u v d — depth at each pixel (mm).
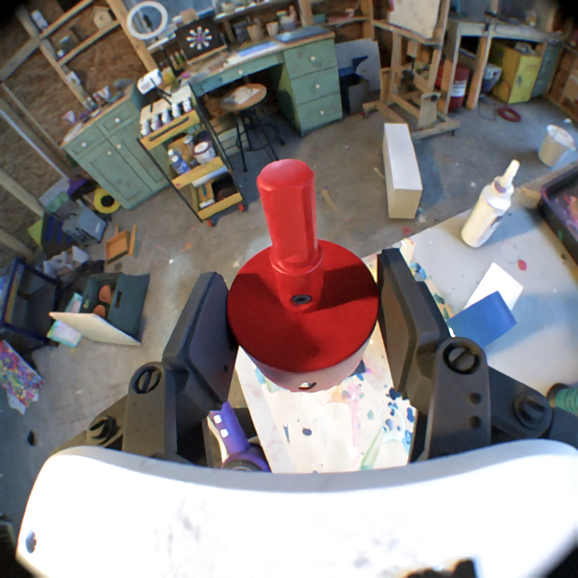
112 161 1541
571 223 373
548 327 326
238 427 394
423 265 425
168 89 1284
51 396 1464
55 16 736
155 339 1462
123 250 1833
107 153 1465
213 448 1038
